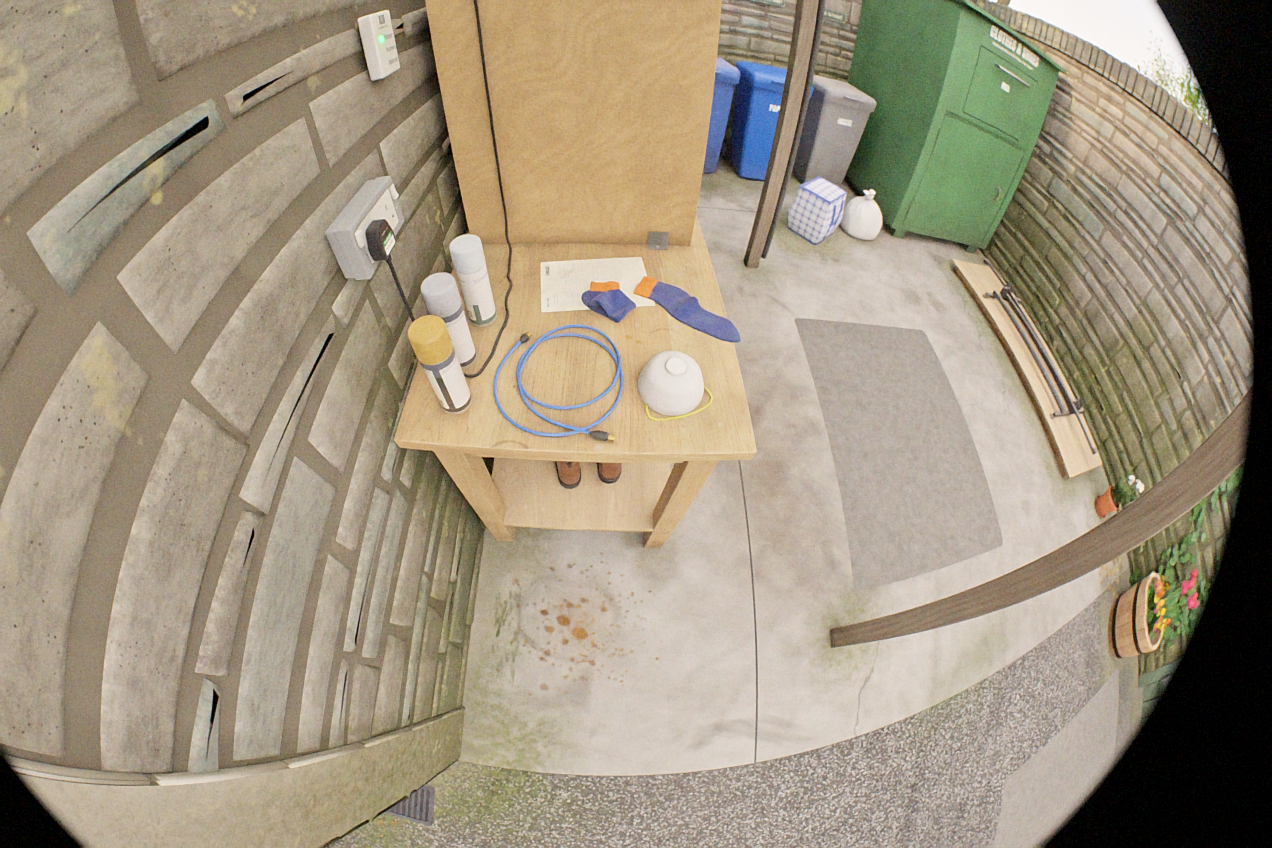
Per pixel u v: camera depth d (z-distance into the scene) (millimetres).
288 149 384
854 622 1007
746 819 623
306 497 449
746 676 965
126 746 88
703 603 1144
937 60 1421
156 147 203
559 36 637
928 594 993
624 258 974
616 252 992
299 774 270
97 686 99
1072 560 258
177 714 164
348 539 532
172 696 165
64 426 141
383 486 671
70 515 133
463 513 1107
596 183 889
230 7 221
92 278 169
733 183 2821
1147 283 654
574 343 812
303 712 339
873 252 2282
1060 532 917
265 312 381
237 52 263
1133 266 762
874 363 1704
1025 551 945
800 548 1218
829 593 1095
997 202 1898
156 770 100
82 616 117
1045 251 1604
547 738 890
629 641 1087
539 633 1118
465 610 1069
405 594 701
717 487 1404
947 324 1845
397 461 732
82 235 150
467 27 623
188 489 260
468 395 716
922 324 1854
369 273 529
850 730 754
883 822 446
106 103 139
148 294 226
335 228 476
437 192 884
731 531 1293
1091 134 867
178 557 232
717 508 1353
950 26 1185
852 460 1406
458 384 673
